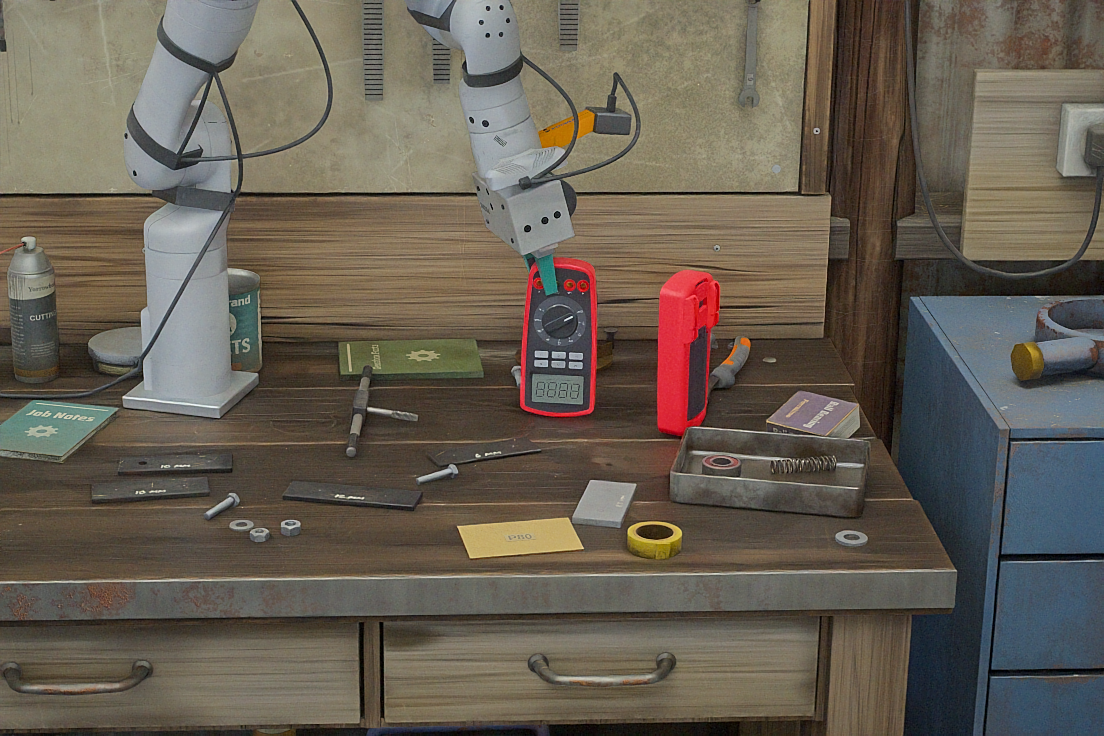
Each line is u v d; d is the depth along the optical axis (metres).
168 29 2.390
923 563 2.223
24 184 2.734
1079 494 2.466
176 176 2.493
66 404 2.577
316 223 2.768
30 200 2.737
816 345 2.837
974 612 2.547
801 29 2.727
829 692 2.296
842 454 2.447
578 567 2.203
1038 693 2.546
